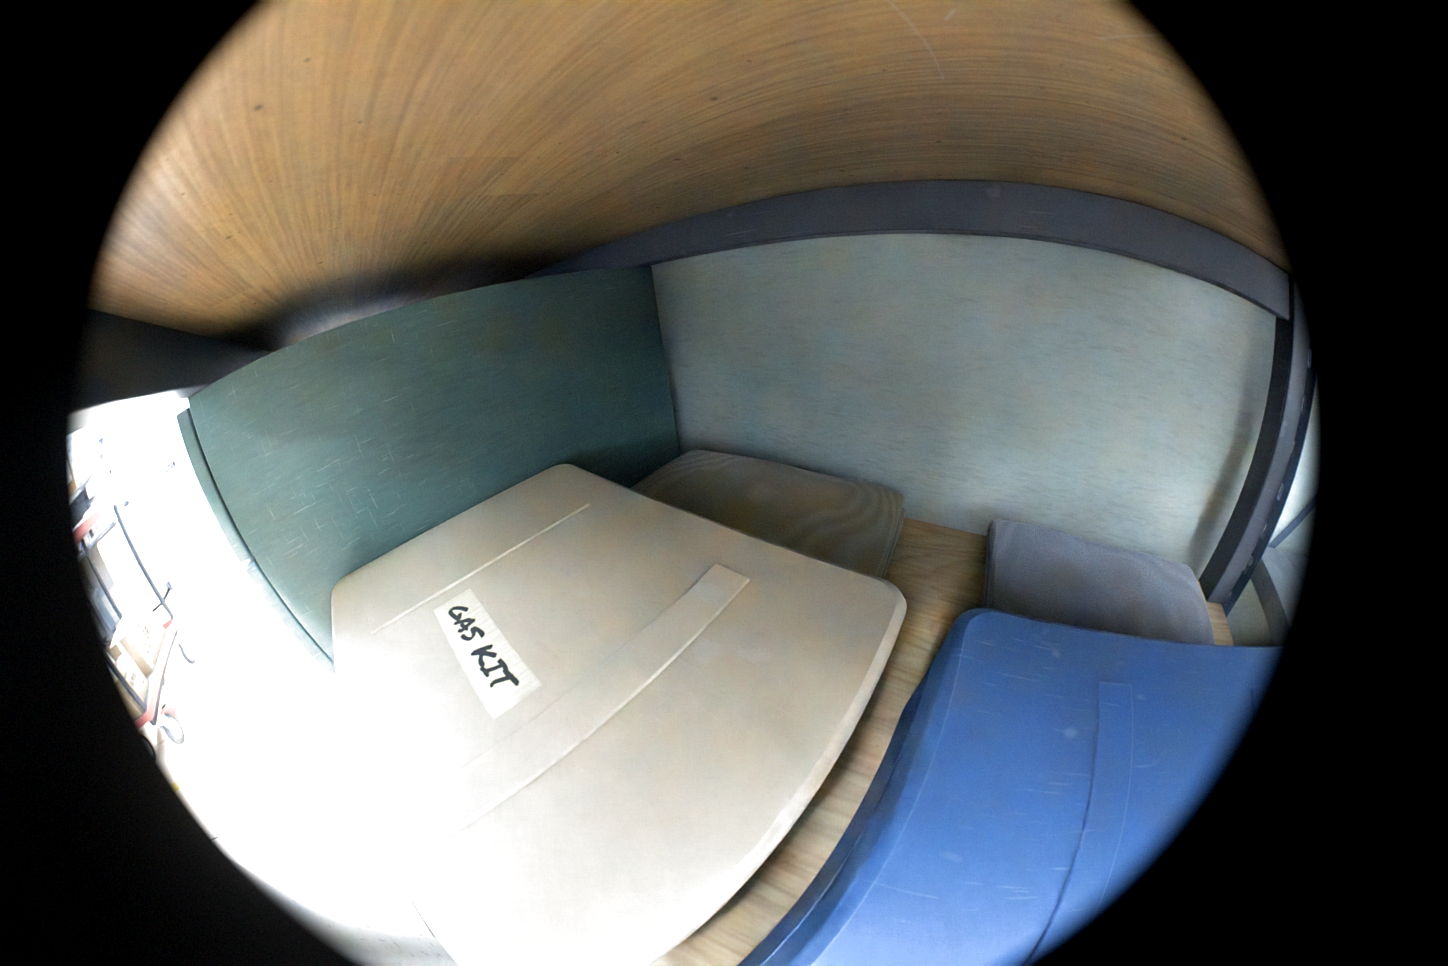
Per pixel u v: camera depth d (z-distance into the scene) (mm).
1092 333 198
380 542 252
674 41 69
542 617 177
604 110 111
